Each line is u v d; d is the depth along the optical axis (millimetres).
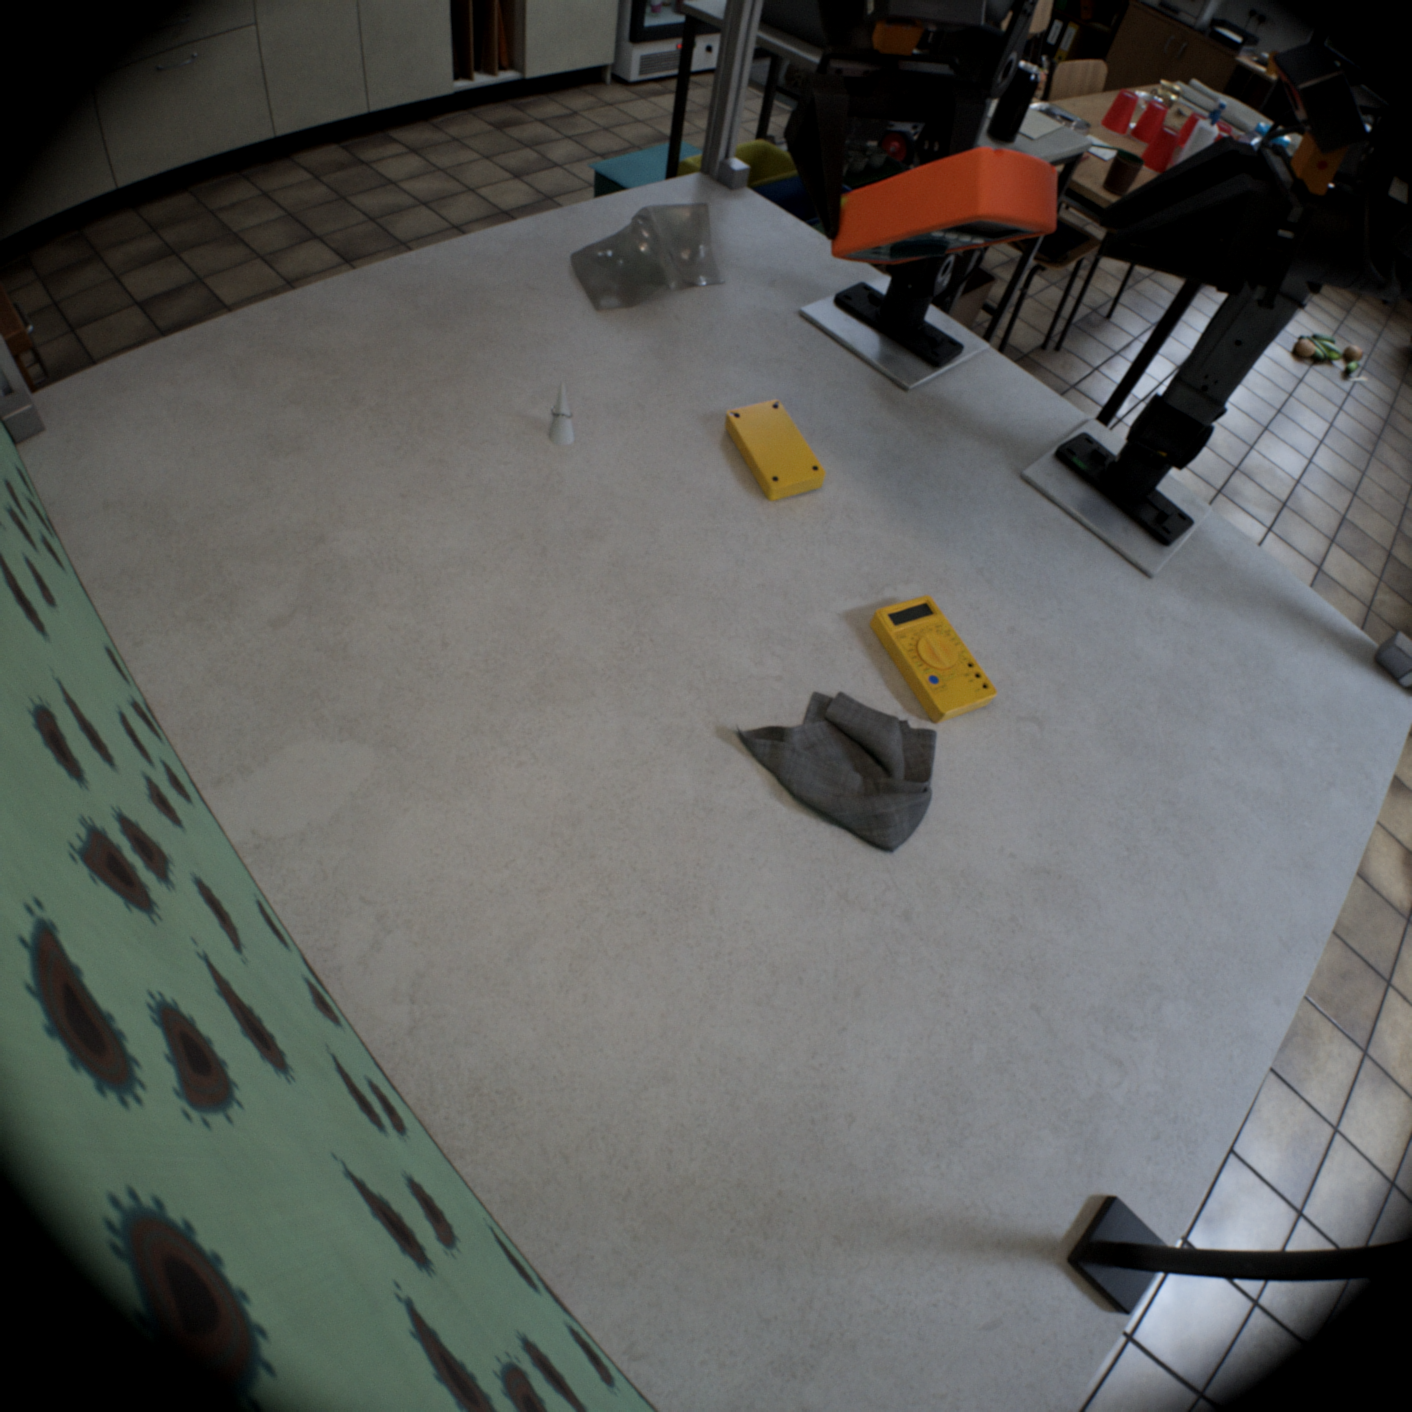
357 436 799
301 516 731
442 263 995
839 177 516
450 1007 526
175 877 322
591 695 680
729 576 782
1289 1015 625
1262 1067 596
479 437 828
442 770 619
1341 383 3100
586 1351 390
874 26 495
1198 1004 618
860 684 737
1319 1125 1362
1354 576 2334
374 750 618
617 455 848
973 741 724
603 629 720
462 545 745
